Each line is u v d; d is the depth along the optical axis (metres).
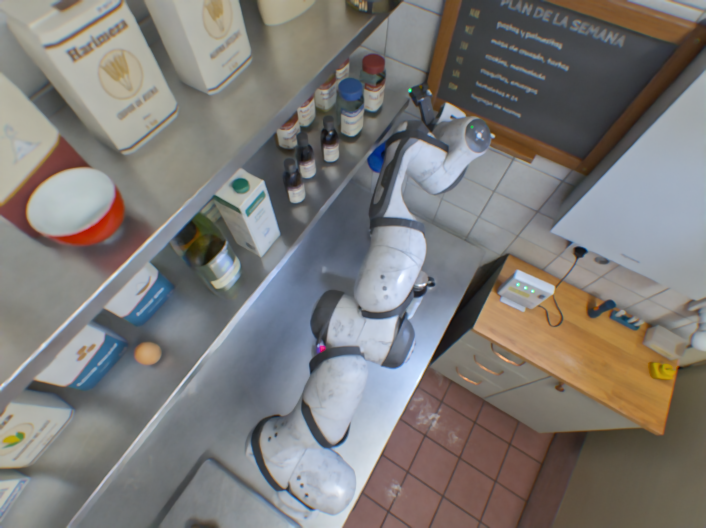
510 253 1.396
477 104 0.976
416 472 1.859
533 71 0.837
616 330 1.268
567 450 1.739
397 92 1.099
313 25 0.625
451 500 1.808
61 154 0.408
